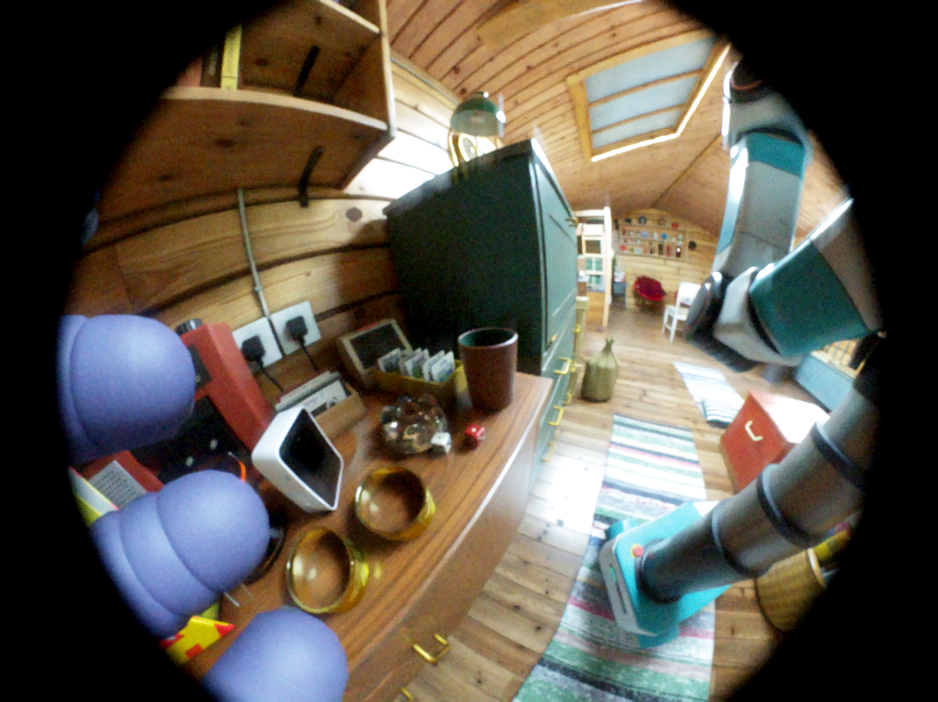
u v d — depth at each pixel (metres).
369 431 0.226
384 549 0.103
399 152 0.355
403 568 0.092
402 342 0.373
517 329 0.368
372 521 0.124
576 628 0.257
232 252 0.162
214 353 0.099
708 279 0.119
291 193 0.208
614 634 0.198
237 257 0.173
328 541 0.102
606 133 0.678
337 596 0.066
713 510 0.153
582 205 2.161
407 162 0.390
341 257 0.353
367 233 0.387
